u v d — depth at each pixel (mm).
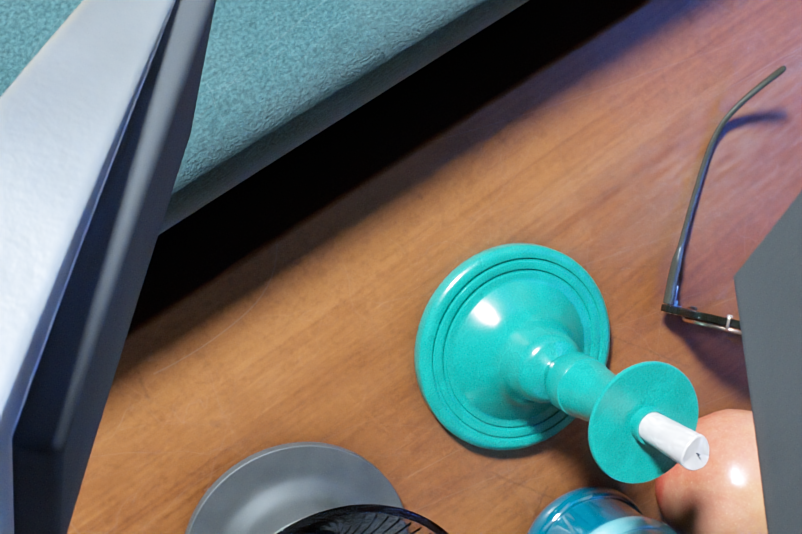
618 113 525
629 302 547
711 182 551
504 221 515
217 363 480
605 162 528
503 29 630
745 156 555
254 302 481
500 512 544
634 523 509
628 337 550
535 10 632
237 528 481
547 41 553
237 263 476
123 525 479
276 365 490
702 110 541
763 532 503
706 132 544
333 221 487
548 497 552
